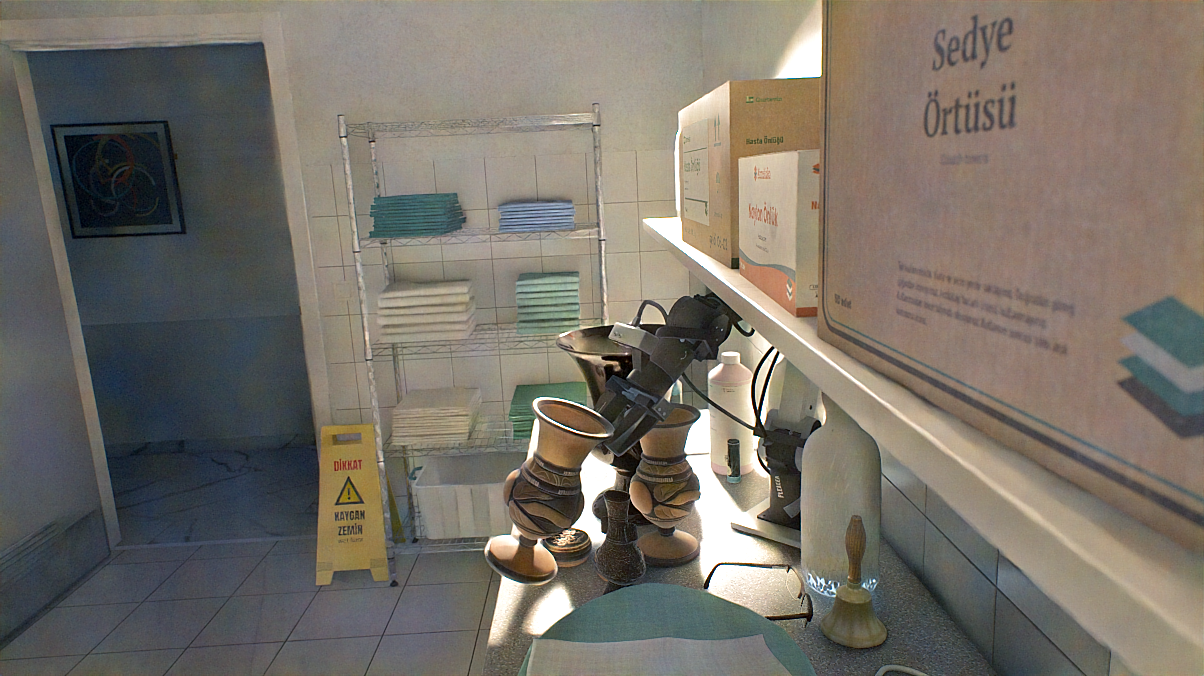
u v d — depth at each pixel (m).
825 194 0.474
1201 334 0.208
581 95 3.052
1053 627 0.835
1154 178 0.220
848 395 0.413
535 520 1.046
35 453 2.982
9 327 2.884
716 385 1.536
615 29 3.004
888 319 0.396
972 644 0.992
